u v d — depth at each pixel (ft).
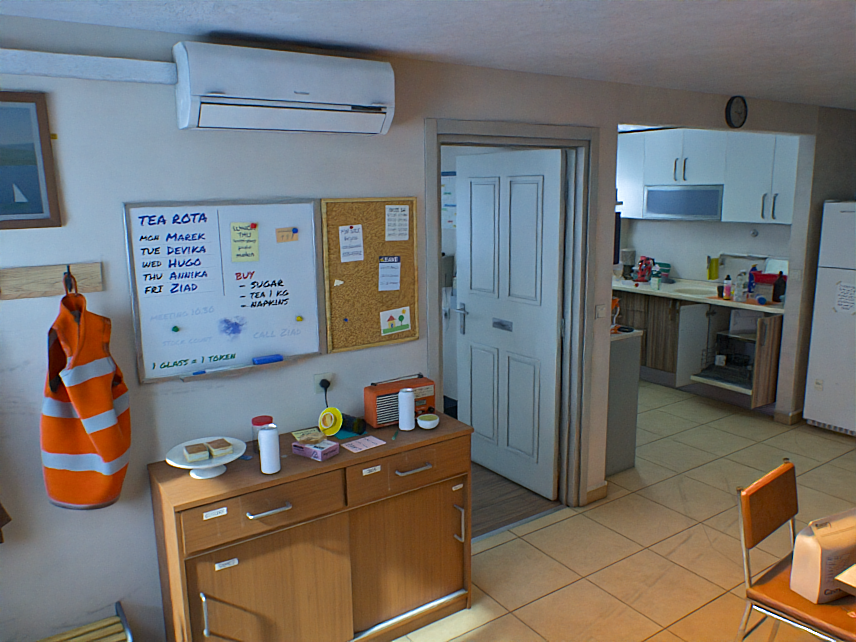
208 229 7.986
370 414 9.055
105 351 7.261
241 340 8.426
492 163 13.064
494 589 10.097
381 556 8.715
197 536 7.119
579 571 10.537
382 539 8.682
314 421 9.236
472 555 11.049
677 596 9.851
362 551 8.533
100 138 7.235
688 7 6.719
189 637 7.291
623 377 13.762
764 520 7.520
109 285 7.512
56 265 7.135
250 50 7.428
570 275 11.902
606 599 9.808
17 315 7.053
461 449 9.013
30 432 7.291
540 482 13.079
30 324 7.134
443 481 9.110
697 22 7.345
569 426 12.445
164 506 7.403
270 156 8.319
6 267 6.931
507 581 10.298
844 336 15.519
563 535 11.635
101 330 7.212
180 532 7.055
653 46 8.595
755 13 6.979
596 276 11.977
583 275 11.808
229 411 8.529
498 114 10.198
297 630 8.079
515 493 13.262
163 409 8.059
